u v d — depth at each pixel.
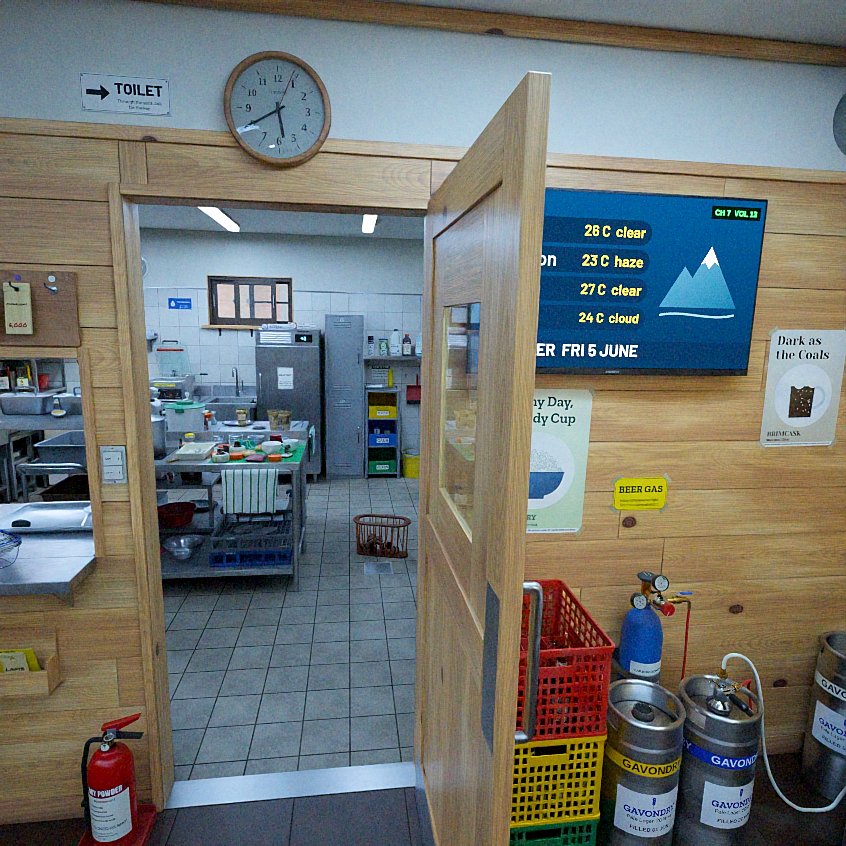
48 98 1.561
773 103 1.835
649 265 1.787
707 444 2.015
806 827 1.964
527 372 0.871
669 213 1.766
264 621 3.220
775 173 1.861
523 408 0.880
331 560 4.054
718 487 2.051
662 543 2.061
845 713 2.012
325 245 6.094
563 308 1.774
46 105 1.563
